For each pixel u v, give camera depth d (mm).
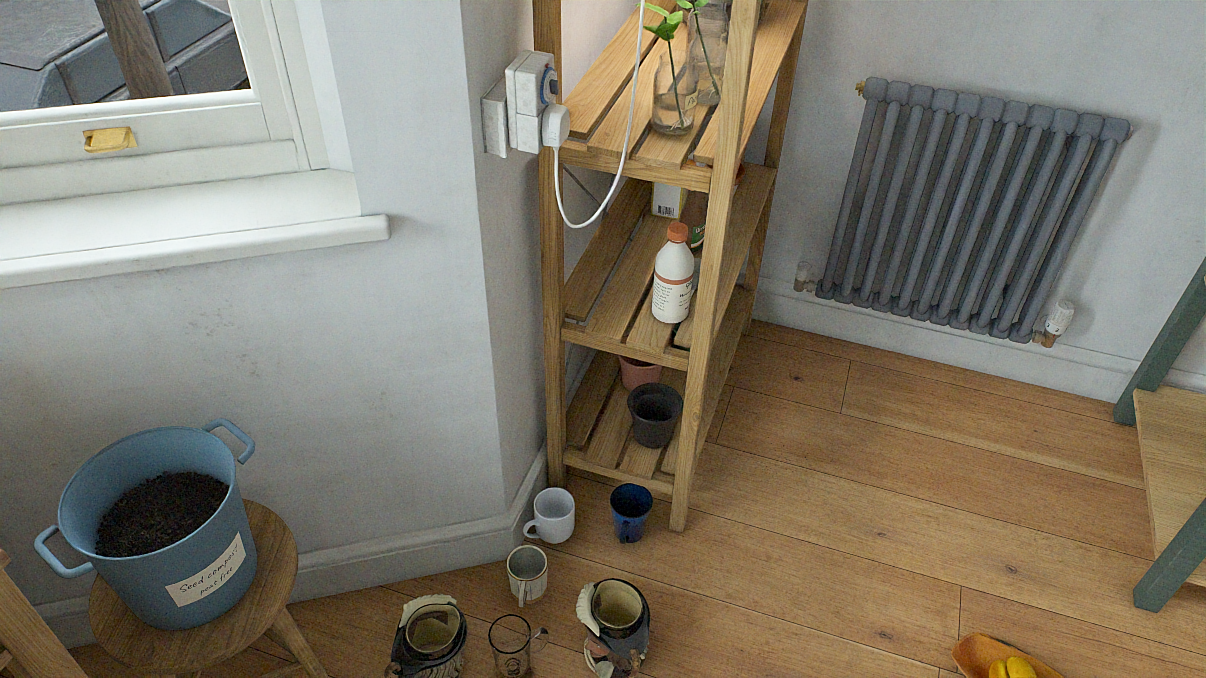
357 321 1357
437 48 1103
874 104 1835
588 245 1786
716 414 2160
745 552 1876
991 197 1877
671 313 1599
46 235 1182
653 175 1347
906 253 2154
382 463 1585
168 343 1297
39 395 1302
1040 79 1796
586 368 2091
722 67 1396
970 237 1949
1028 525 1943
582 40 1540
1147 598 1773
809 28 1879
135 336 1275
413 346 1419
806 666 1694
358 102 1124
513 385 1628
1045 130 1772
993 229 1924
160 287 1231
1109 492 2015
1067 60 1756
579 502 1960
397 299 1348
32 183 1220
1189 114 1748
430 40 1094
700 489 1994
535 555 1778
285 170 1301
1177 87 1723
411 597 1781
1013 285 2054
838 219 2031
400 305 1357
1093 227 1960
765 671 1685
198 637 1281
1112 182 1883
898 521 1943
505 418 1629
